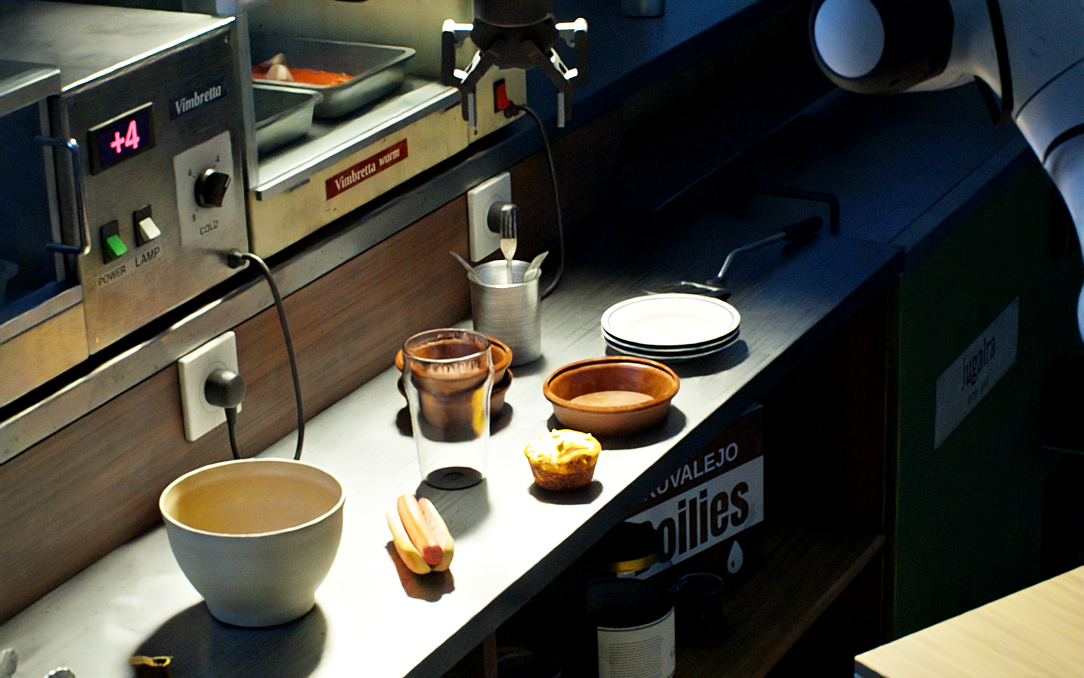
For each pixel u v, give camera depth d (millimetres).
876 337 3050
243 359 2453
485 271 2723
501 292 2660
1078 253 3733
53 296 2188
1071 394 3645
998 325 3414
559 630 2945
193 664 2097
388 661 2092
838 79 1935
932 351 3176
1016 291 3470
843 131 3514
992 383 3428
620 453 2472
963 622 2069
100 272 2238
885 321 3036
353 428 2555
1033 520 3728
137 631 2155
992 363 3415
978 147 3424
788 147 3452
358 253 2615
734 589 3025
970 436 3376
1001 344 3439
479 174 2816
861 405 3094
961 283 3242
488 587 2213
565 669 2856
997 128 3557
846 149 3434
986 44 1890
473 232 2810
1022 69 1865
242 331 2444
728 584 3034
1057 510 3841
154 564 2277
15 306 2168
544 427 2539
